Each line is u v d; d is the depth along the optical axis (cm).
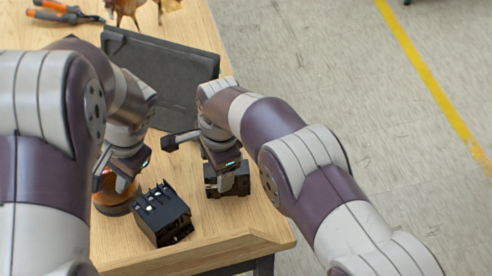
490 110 226.6
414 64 242.7
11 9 136.8
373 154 217.0
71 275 39.0
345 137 222.3
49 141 39.3
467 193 205.4
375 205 204.1
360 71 242.0
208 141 86.6
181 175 108.1
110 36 104.1
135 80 62.7
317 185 53.7
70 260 39.6
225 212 103.0
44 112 38.3
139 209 94.5
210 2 271.3
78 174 40.6
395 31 254.6
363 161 215.4
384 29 255.7
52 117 38.4
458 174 210.2
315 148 55.4
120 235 101.1
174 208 94.3
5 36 131.7
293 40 254.6
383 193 206.8
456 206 202.5
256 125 61.0
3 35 131.9
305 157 55.0
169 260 92.2
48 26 133.3
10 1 138.5
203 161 109.8
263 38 256.1
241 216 102.4
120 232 101.4
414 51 247.1
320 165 55.1
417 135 221.3
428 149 217.2
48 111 38.3
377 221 51.5
